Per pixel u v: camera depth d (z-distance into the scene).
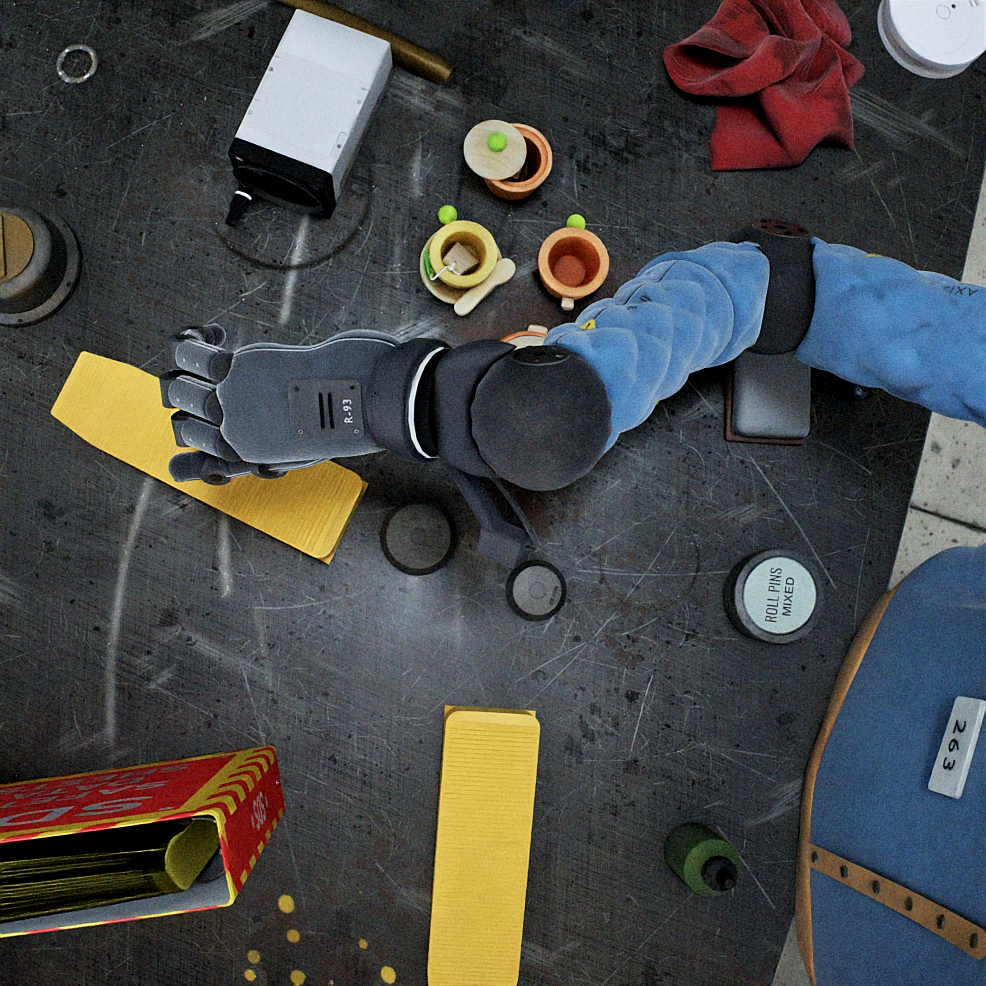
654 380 0.687
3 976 0.925
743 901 0.962
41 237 0.968
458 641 0.986
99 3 1.060
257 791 0.822
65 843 0.660
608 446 0.669
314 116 0.966
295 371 0.676
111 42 1.054
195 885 0.713
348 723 0.972
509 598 0.983
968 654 0.812
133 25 1.057
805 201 1.059
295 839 0.955
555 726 0.978
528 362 0.624
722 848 0.889
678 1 1.084
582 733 0.978
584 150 1.056
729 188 1.057
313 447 0.690
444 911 0.929
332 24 0.980
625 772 0.975
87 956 0.931
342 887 0.950
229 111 1.048
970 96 1.083
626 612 0.996
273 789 0.905
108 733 0.961
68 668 0.968
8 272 0.957
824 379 1.034
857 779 0.891
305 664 0.978
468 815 0.930
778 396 0.993
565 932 0.952
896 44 1.074
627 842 0.966
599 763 0.975
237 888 0.671
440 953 0.929
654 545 1.005
